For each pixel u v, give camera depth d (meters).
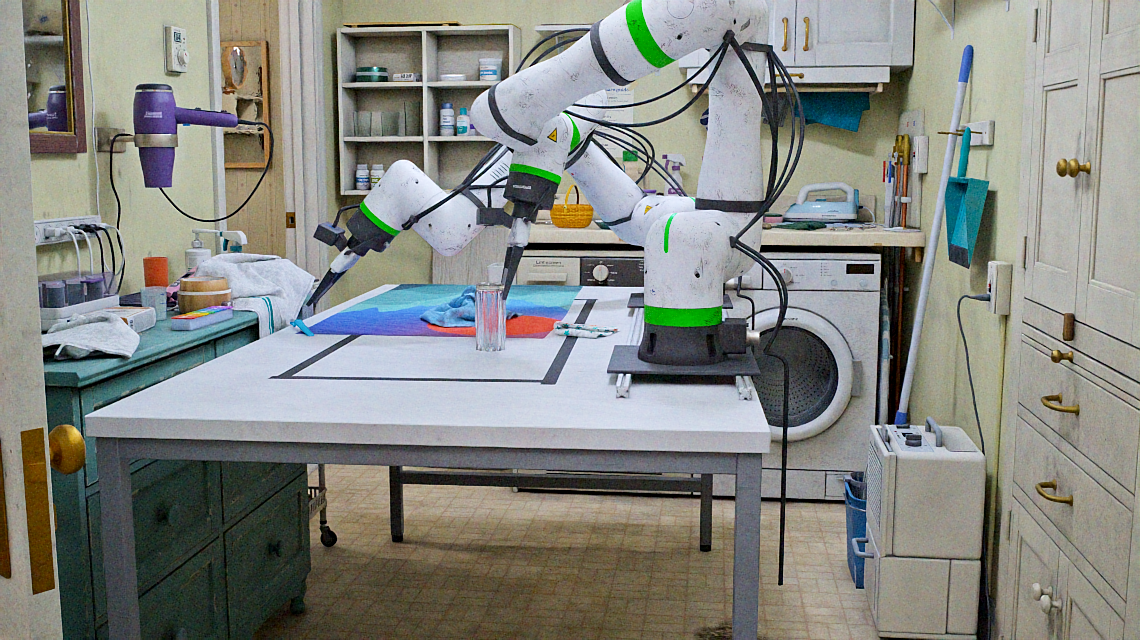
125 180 2.782
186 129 3.102
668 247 1.865
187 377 1.910
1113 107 1.862
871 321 3.666
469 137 4.202
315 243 4.169
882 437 2.728
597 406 1.687
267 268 2.648
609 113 4.297
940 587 2.589
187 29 3.094
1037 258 2.286
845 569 3.165
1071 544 2.019
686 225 1.861
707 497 3.290
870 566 2.767
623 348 2.047
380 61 4.382
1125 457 1.760
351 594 2.985
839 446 3.735
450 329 2.447
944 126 3.313
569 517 3.633
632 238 2.830
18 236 1.109
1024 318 2.357
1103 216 1.904
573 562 3.226
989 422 2.717
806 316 3.649
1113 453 1.814
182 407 1.678
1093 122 1.938
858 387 3.671
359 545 3.366
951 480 2.552
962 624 2.593
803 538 3.427
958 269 3.095
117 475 1.640
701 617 2.835
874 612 2.679
